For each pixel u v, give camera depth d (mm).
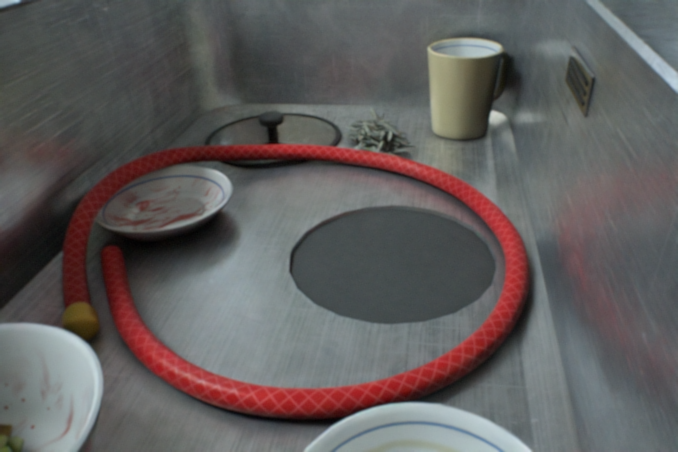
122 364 364
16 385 313
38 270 440
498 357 357
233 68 735
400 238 484
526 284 395
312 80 729
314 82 730
